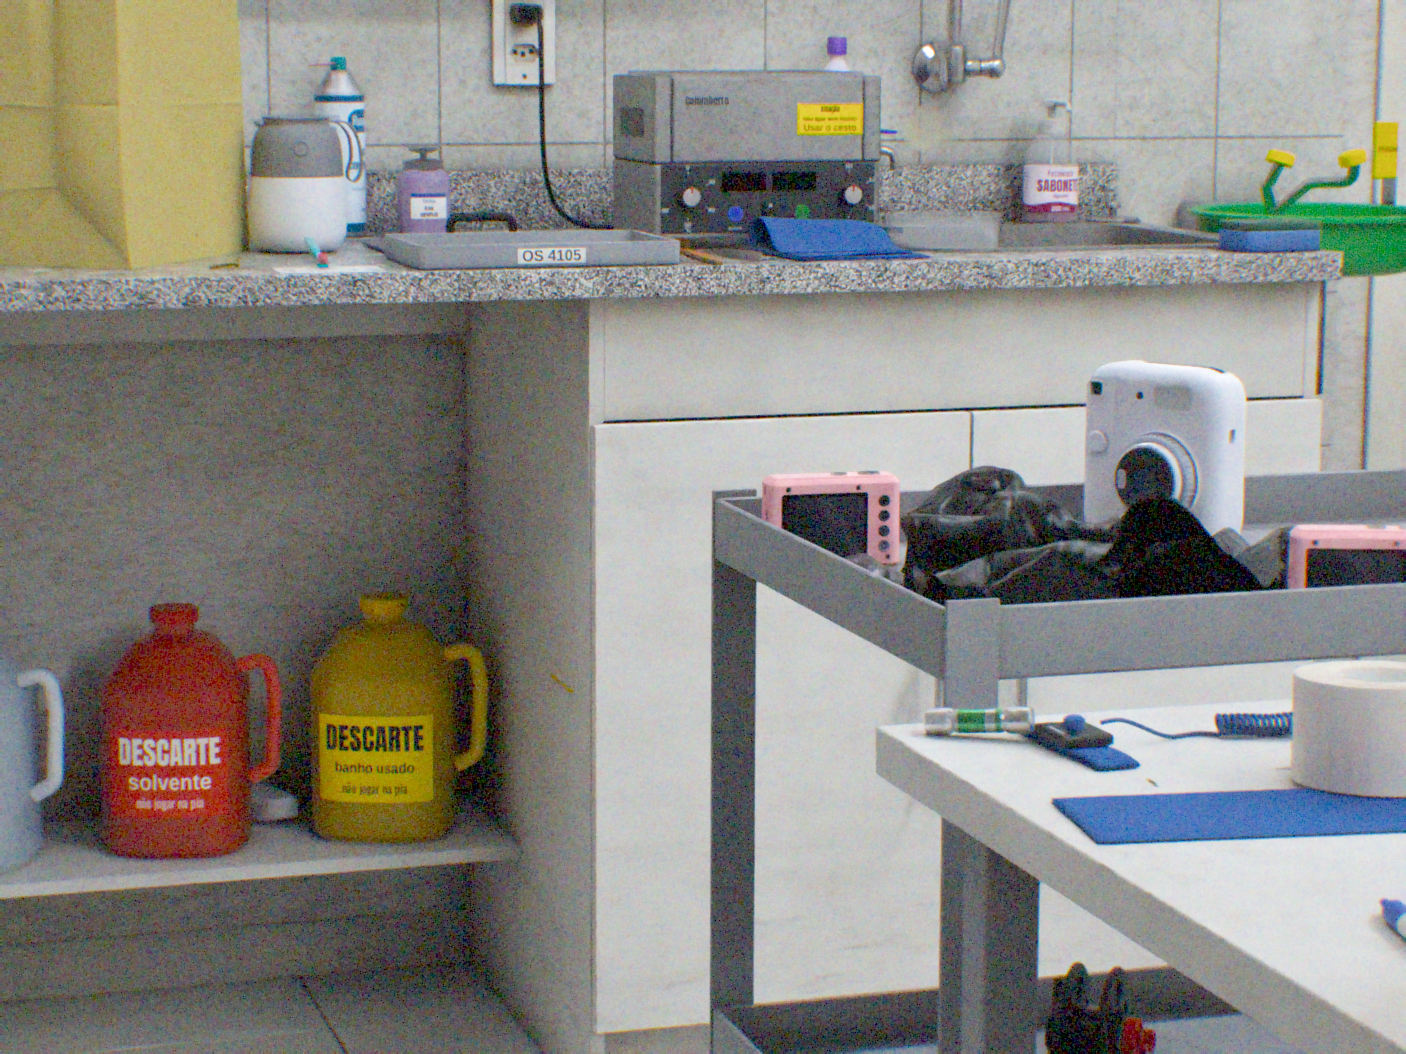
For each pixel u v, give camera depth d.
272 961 3.791
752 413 3.272
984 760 1.504
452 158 3.697
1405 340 4.104
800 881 3.349
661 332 3.229
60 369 3.611
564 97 3.725
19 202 3.165
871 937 3.384
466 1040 3.574
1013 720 1.538
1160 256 3.338
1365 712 1.419
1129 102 3.939
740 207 3.415
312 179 3.317
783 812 3.331
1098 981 2.153
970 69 3.796
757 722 3.307
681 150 3.389
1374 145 3.868
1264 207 3.913
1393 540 1.764
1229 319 3.417
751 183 3.415
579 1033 3.369
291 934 3.793
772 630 3.296
